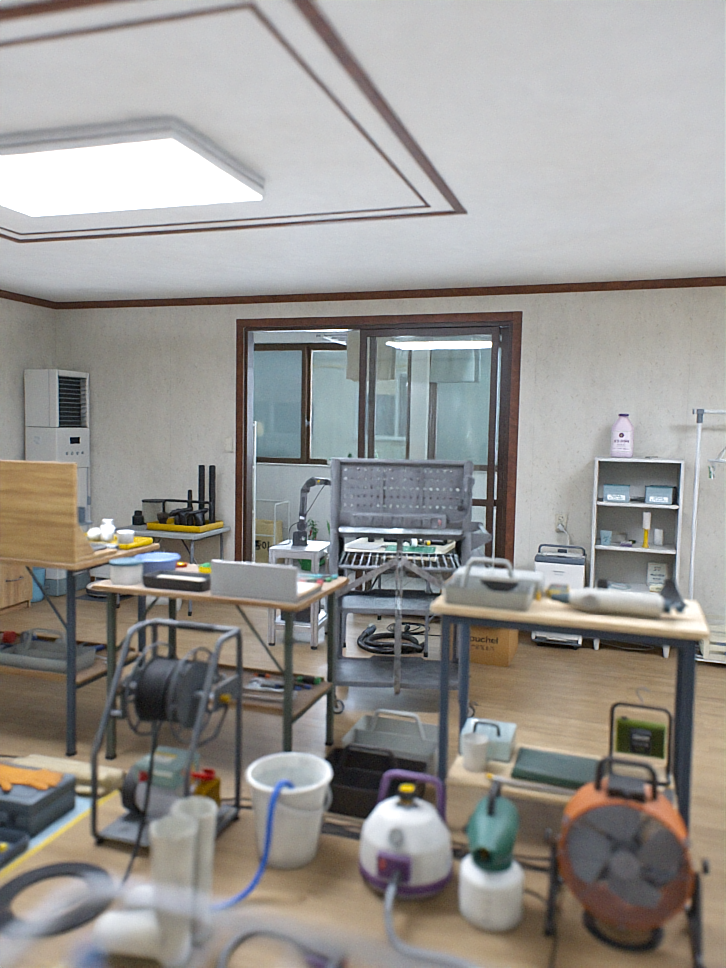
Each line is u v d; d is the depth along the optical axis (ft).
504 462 17.097
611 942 6.862
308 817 7.823
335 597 10.742
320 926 7.008
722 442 15.634
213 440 19.380
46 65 6.736
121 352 20.082
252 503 20.445
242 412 19.040
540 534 16.912
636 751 8.725
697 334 15.656
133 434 20.127
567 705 12.613
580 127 7.837
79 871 7.735
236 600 9.408
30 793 8.540
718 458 15.676
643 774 8.865
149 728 11.350
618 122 7.702
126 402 20.133
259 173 9.450
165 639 15.912
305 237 12.644
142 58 6.548
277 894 7.460
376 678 12.351
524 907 7.346
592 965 6.602
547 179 9.476
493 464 17.241
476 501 17.422
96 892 2.465
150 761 8.068
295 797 7.704
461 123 7.775
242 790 9.507
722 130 7.889
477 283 16.432
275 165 9.144
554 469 16.727
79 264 15.334
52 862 7.948
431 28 5.949
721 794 9.708
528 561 17.034
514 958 6.656
